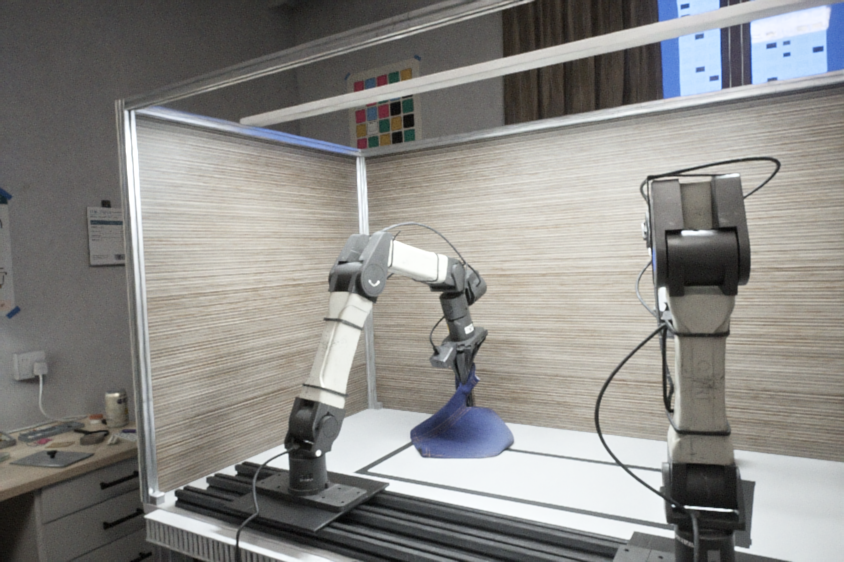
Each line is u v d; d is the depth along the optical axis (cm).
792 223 112.9
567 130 134.3
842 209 108.7
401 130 274.5
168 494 110.3
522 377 143.4
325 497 94.1
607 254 131.2
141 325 105.5
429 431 133.5
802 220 112.0
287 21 301.5
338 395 99.4
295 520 88.5
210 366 120.4
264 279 133.6
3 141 190.7
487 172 145.2
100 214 215.6
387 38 75.7
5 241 190.5
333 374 99.5
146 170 109.0
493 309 146.4
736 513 65.7
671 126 122.9
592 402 134.9
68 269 207.3
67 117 207.9
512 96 238.9
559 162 135.7
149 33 235.5
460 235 150.0
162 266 111.4
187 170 116.6
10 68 192.9
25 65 196.7
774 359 115.7
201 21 256.7
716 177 64.1
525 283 141.7
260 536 91.7
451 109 260.1
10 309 191.4
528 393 142.9
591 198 132.4
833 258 109.8
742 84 207.0
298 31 304.6
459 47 256.3
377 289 104.6
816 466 109.5
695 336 62.9
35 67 199.3
